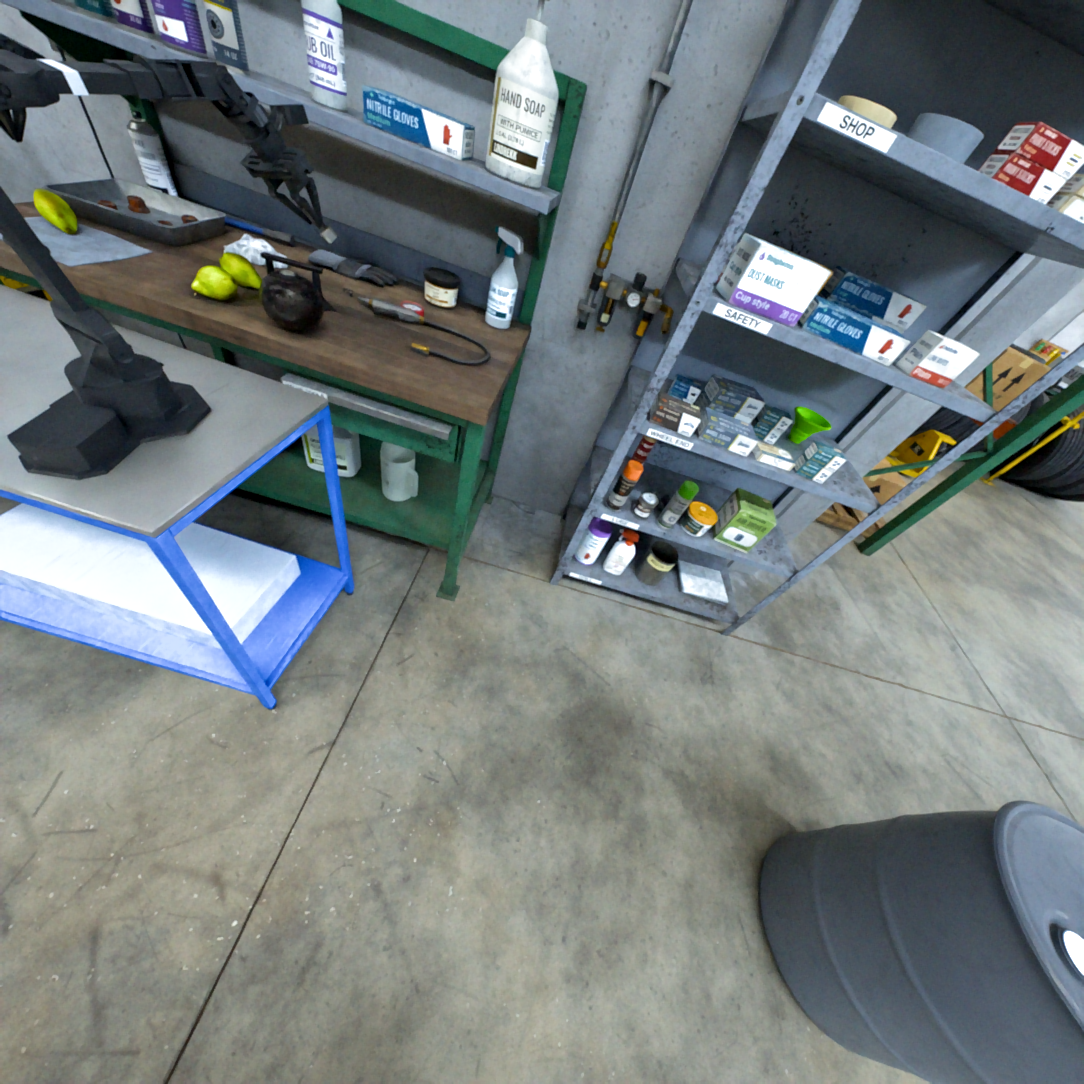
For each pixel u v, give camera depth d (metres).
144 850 0.928
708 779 1.410
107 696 1.096
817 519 2.866
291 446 1.605
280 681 1.238
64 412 0.624
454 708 1.329
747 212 0.804
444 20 0.971
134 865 0.909
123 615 1.072
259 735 1.133
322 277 1.185
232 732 1.121
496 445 1.788
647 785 1.339
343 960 0.902
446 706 1.326
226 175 1.258
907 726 1.836
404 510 1.556
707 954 1.088
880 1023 0.862
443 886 1.031
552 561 1.892
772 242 1.174
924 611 2.512
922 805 1.583
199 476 0.679
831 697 1.822
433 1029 0.873
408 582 1.597
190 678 1.177
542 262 1.262
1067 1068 0.623
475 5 0.947
